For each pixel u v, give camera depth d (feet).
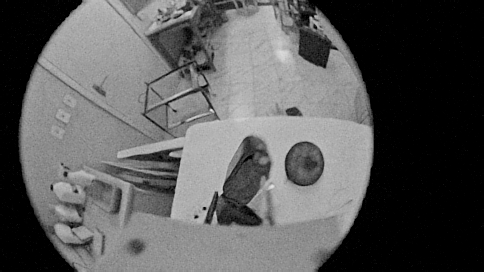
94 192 2.072
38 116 1.740
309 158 0.909
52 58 1.763
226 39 6.849
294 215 0.189
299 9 3.540
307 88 4.141
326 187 0.854
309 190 0.925
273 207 0.225
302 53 4.385
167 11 4.692
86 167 2.763
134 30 3.969
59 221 1.968
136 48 4.262
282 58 4.996
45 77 1.734
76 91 2.631
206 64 5.828
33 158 1.618
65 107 2.408
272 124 1.268
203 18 8.113
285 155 1.124
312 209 0.853
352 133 0.837
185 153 1.551
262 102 4.754
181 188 1.425
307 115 3.889
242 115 4.912
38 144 1.771
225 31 7.214
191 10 3.712
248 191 0.331
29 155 1.512
